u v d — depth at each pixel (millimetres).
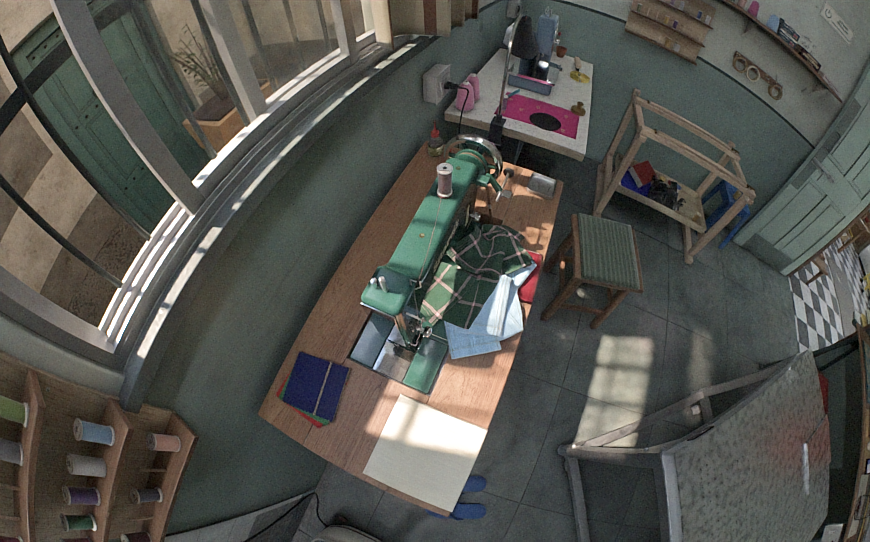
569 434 1182
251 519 602
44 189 555
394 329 456
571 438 1173
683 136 1433
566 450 1057
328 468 1128
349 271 699
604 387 1270
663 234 1677
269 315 540
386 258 713
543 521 1005
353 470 503
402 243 478
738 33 676
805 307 1371
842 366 666
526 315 645
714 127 1238
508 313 616
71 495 101
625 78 1353
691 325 1386
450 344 614
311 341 622
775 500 321
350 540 855
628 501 1002
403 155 852
